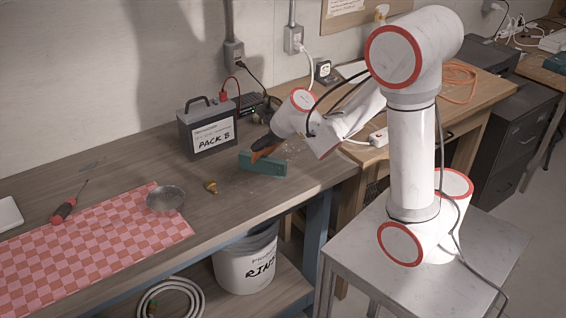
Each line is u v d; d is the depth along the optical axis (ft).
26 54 4.055
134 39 4.606
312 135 3.632
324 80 6.182
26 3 3.849
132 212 4.124
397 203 3.079
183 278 6.033
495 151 7.078
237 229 4.041
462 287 3.485
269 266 5.775
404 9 6.966
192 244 3.831
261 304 5.786
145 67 4.842
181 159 4.784
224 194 4.350
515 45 8.765
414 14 2.593
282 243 7.695
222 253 5.411
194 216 4.101
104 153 4.844
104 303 3.720
